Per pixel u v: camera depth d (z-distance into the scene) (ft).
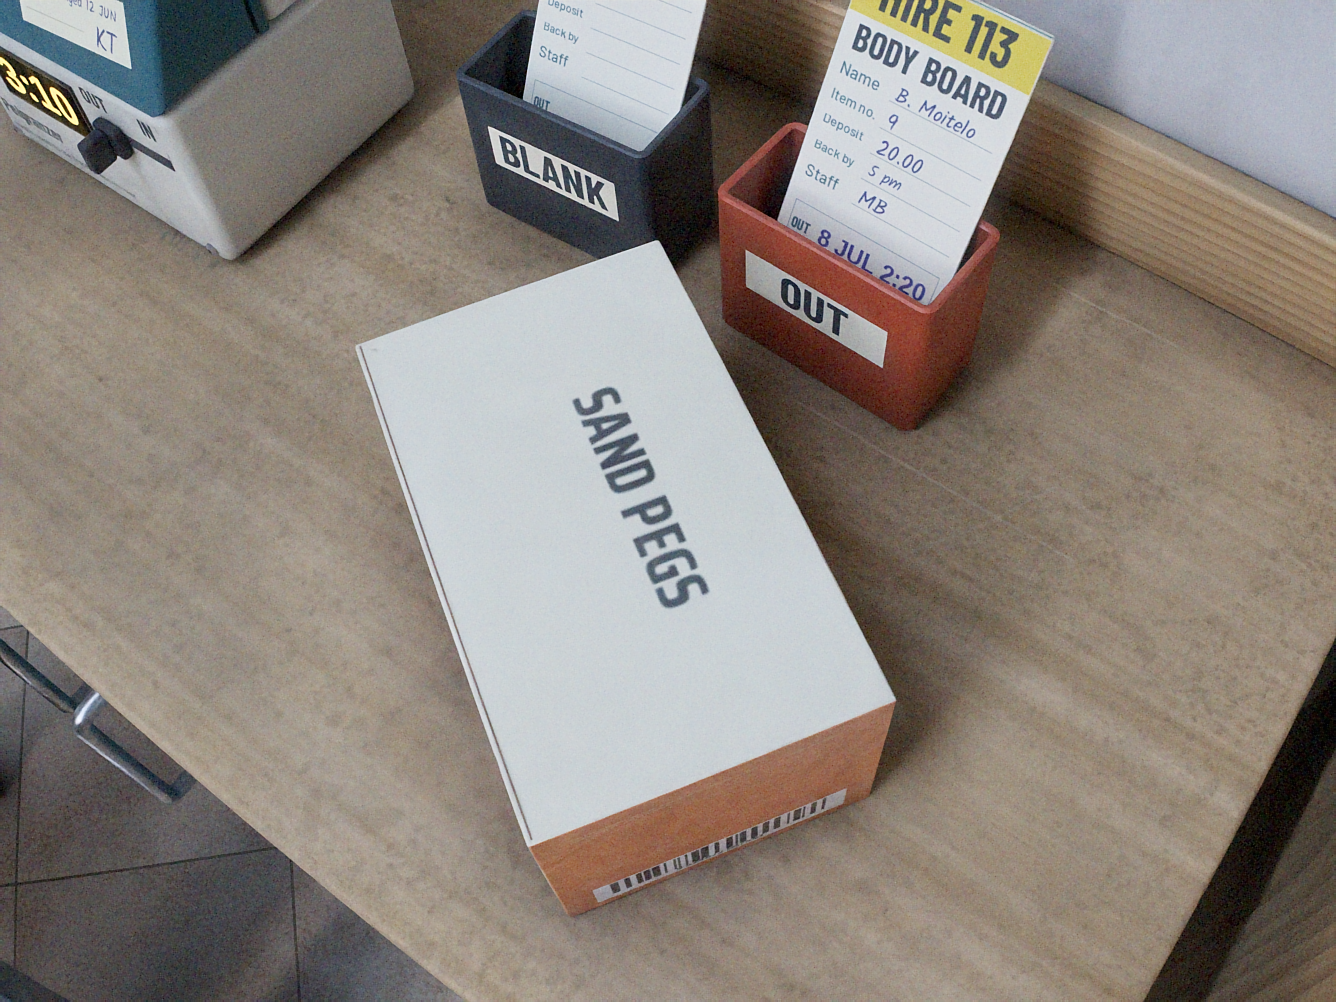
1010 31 1.524
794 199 1.797
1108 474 1.793
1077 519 1.763
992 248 1.651
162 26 1.672
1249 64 1.620
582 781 1.286
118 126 1.878
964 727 1.632
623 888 1.516
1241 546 1.728
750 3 2.051
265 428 1.913
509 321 1.564
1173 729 1.611
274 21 1.852
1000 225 2.018
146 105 1.758
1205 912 2.363
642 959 1.517
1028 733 1.622
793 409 1.874
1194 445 1.808
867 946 1.509
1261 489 1.768
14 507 1.875
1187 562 1.721
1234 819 1.550
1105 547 1.740
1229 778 1.575
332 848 1.602
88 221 2.146
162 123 1.779
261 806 1.633
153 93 1.736
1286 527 1.737
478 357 1.541
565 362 1.530
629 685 1.332
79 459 1.908
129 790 4.754
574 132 1.790
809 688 1.319
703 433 1.472
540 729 1.315
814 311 1.759
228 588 1.788
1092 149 1.842
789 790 1.430
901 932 1.514
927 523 1.773
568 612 1.375
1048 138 1.880
